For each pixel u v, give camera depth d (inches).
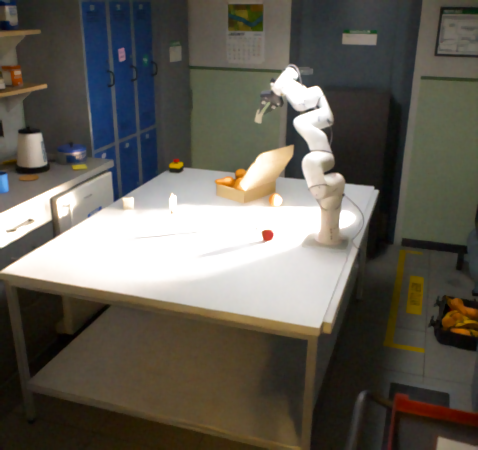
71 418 104.72
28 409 102.01
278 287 87.76
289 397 96.63
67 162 129.25
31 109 138.31
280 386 99.36
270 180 127.64
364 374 117.66
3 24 122.84
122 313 122.00
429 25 155.34
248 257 97.89
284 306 82.33
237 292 86.16
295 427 89.86
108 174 133.36
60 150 128.70
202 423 90.55
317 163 96.26
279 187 134.55
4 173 111.73
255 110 178.74
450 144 164.40
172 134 174.73
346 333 132.09
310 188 98.26
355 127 156.22
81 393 97.20
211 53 176.72
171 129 173.59
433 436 55.98
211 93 181.24
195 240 104.62
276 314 80.22
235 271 92.81
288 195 129.10
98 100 137.01
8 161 129.64
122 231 108.39
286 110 175.77
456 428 57.05
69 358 106.61
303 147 179.48
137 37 151.00
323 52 167.48
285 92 111.66
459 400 110.24
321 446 98.57
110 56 139.63
